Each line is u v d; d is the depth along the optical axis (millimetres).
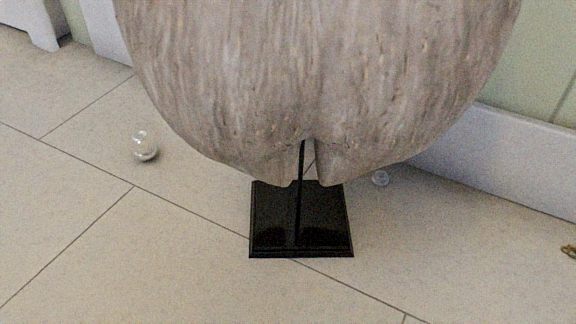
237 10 204
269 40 214
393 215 458
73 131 549
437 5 205
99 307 381
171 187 483
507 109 426
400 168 509
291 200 459
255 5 202
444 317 378
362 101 241
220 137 262
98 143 533
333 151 317
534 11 364
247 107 240
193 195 475
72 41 709
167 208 462
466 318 377
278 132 264
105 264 412
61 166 504
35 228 441
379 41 216
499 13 220
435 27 210
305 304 385
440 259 420
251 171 339
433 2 204
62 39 713
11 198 469
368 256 422
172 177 494
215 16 205
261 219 441
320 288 396
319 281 402
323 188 472
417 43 214
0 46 695
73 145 530
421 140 271
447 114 254
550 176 433
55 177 492
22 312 377
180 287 396
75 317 374
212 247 427
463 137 454
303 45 219
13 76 635
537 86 399
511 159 442
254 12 204
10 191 476
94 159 513
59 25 709
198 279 402
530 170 440
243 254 422
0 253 419
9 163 507
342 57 224
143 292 392
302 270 410
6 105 585
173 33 216
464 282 403
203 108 243
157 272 406
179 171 501
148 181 489
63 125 557
